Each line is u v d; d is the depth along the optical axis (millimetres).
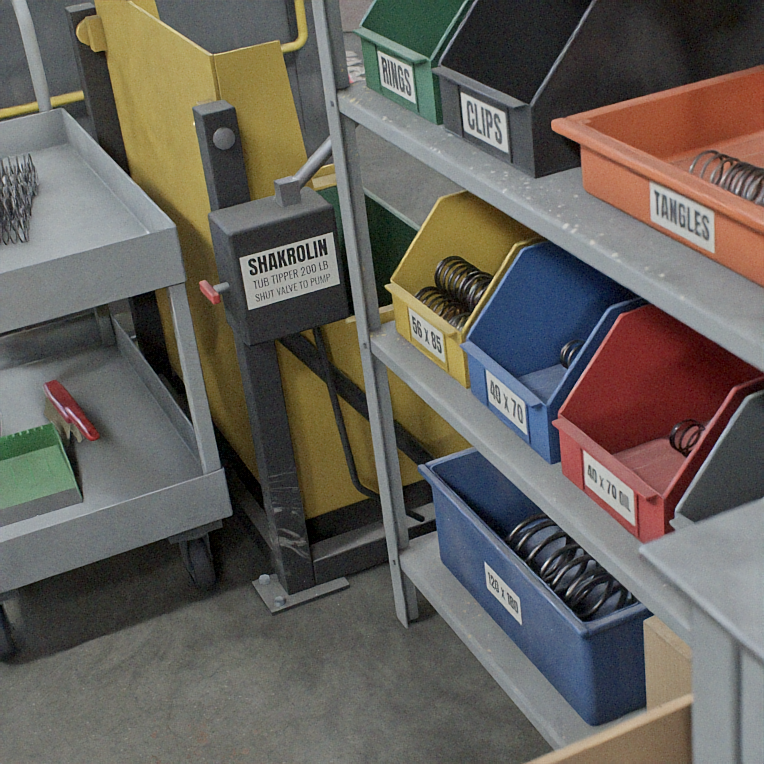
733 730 910
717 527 910
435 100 1713
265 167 2151
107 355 2885
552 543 2208
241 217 2033
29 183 2475
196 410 2251
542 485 1668
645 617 1807
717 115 1531
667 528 1493
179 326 2184
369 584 2411
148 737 2138
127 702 2214
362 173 4167
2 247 2314
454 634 2269
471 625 2062
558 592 2094
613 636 1796
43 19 3154
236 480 2619
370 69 1870
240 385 2470
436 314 1913
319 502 2426
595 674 1809
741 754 922
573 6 1714
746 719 896
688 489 1447
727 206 1226
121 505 2257
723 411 1458
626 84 1538
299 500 2328
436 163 1657
